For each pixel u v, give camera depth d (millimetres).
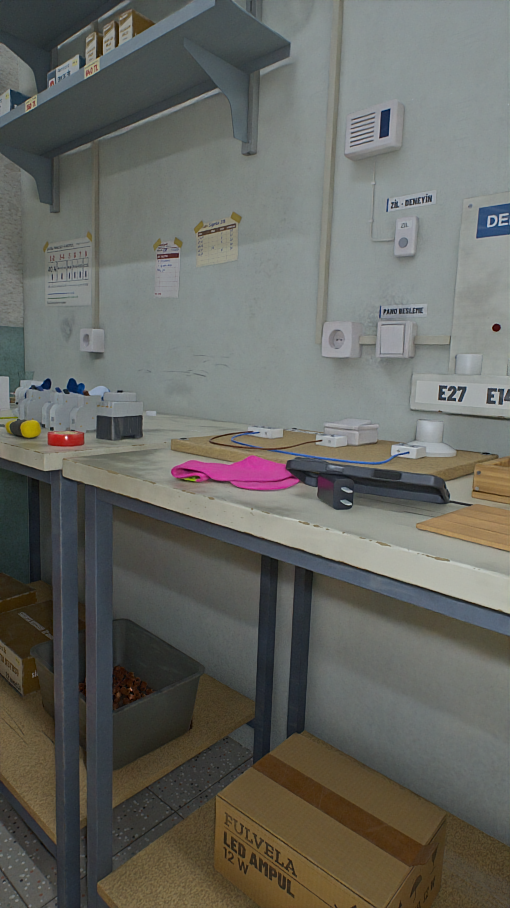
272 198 1273
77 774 977
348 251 1153
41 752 1206
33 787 1107
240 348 1377
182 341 1518
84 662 1437
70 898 1000
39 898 1050
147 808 1272
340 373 1190
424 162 1031
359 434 913
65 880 988
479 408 853
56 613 926
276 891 854
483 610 448
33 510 2084
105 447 927
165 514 711
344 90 1128
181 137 1454
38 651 1350
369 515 557
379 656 1184
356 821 876
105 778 896
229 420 1423
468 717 1063
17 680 1411
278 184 1258
